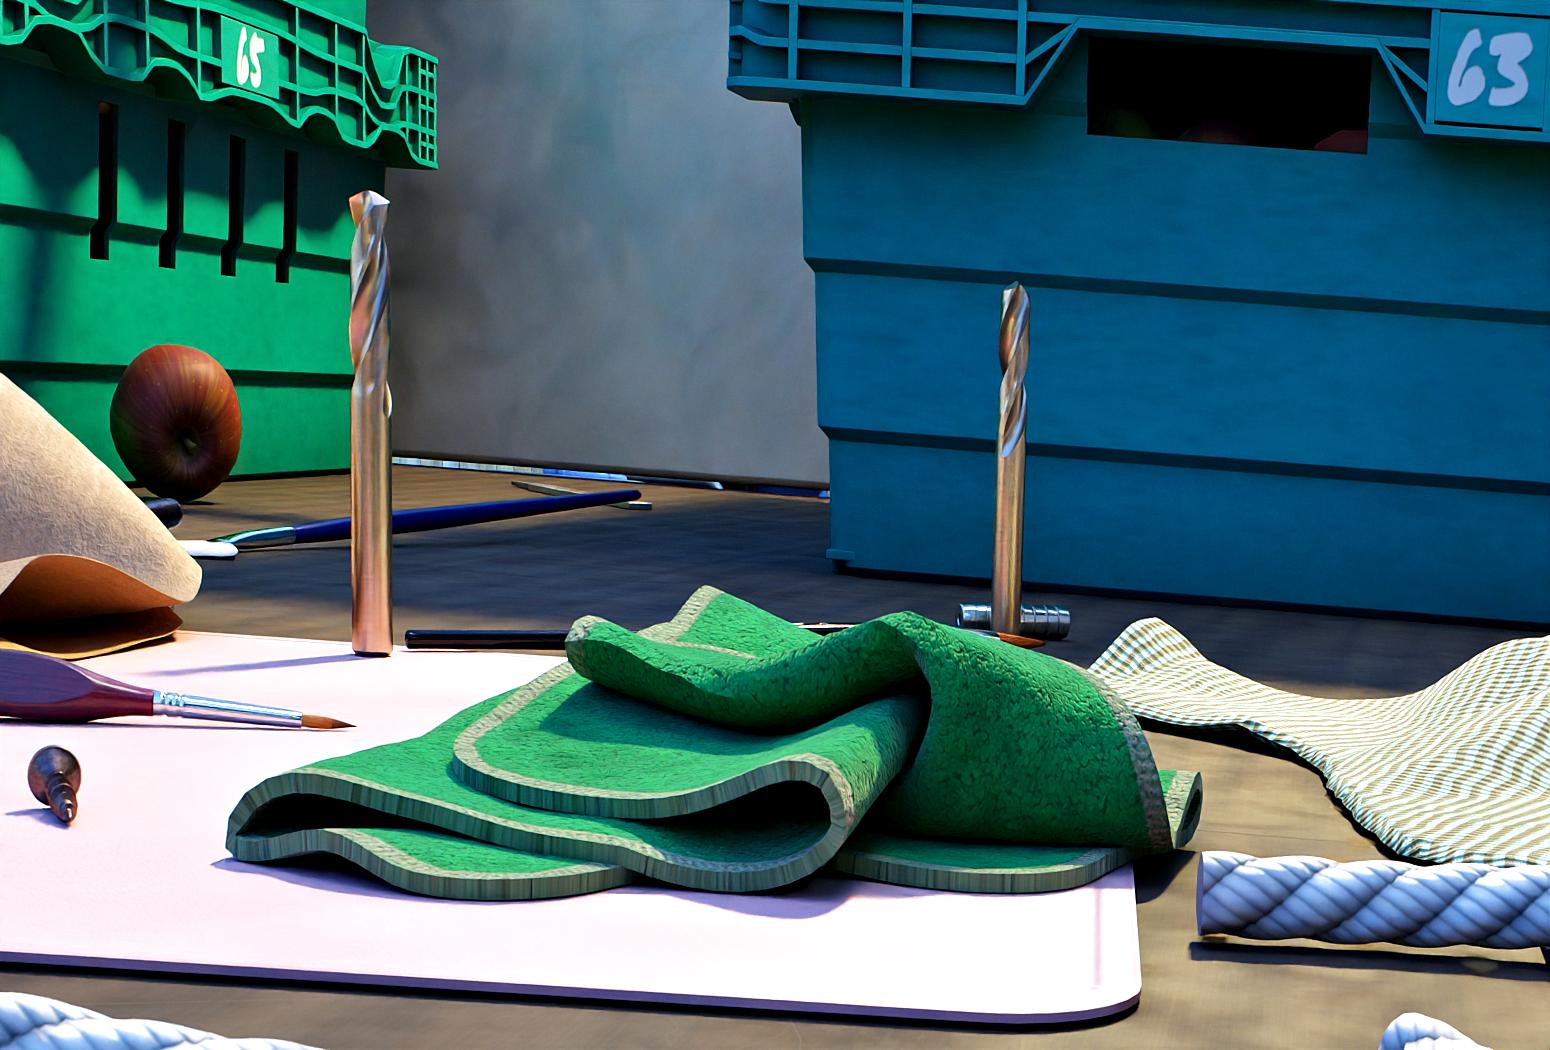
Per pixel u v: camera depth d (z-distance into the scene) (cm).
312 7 135.1
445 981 31.6
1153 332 100.9
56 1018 24.4
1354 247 99.4
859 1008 31.9
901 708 41.4
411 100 152.1
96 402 120.2
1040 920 37.8
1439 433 100.9
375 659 63.0
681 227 167.0
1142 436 101.7
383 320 62.3
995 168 99.8
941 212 100.3
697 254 167.2
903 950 35.1
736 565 105.3
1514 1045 33.4
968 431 102.1
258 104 129.7
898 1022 32.1
